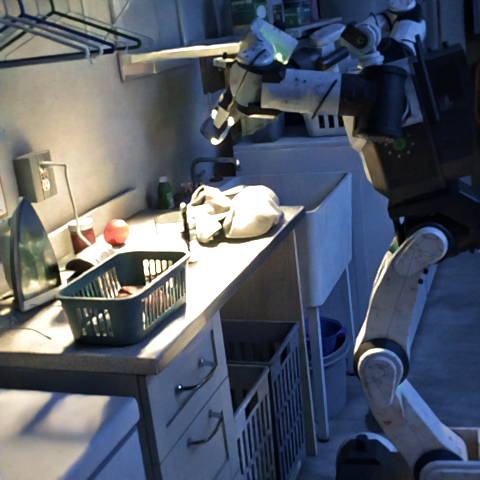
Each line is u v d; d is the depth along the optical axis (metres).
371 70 1.651
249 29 1.872
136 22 2.771
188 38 3.140
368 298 3.307
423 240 1.892
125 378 1.567
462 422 2.859
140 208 2.708
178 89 3.089
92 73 2.492
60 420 1.438
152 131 2.875
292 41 1.916
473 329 3.601
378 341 2.020
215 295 1.823
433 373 3.243
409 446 2.104
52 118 2.283
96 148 2.509
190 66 3.199
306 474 2.663
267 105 1.681
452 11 4.868
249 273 2.024
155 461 1.607
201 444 1.730
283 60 1.930
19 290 1.844
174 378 1.692
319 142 3.177
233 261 2.049
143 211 2.687
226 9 3.581
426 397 3.062
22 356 1.638
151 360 1.533
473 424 2.837
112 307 1.565
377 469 2.312
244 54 1.693
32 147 2.190
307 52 2.168
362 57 1.863
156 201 2.898
